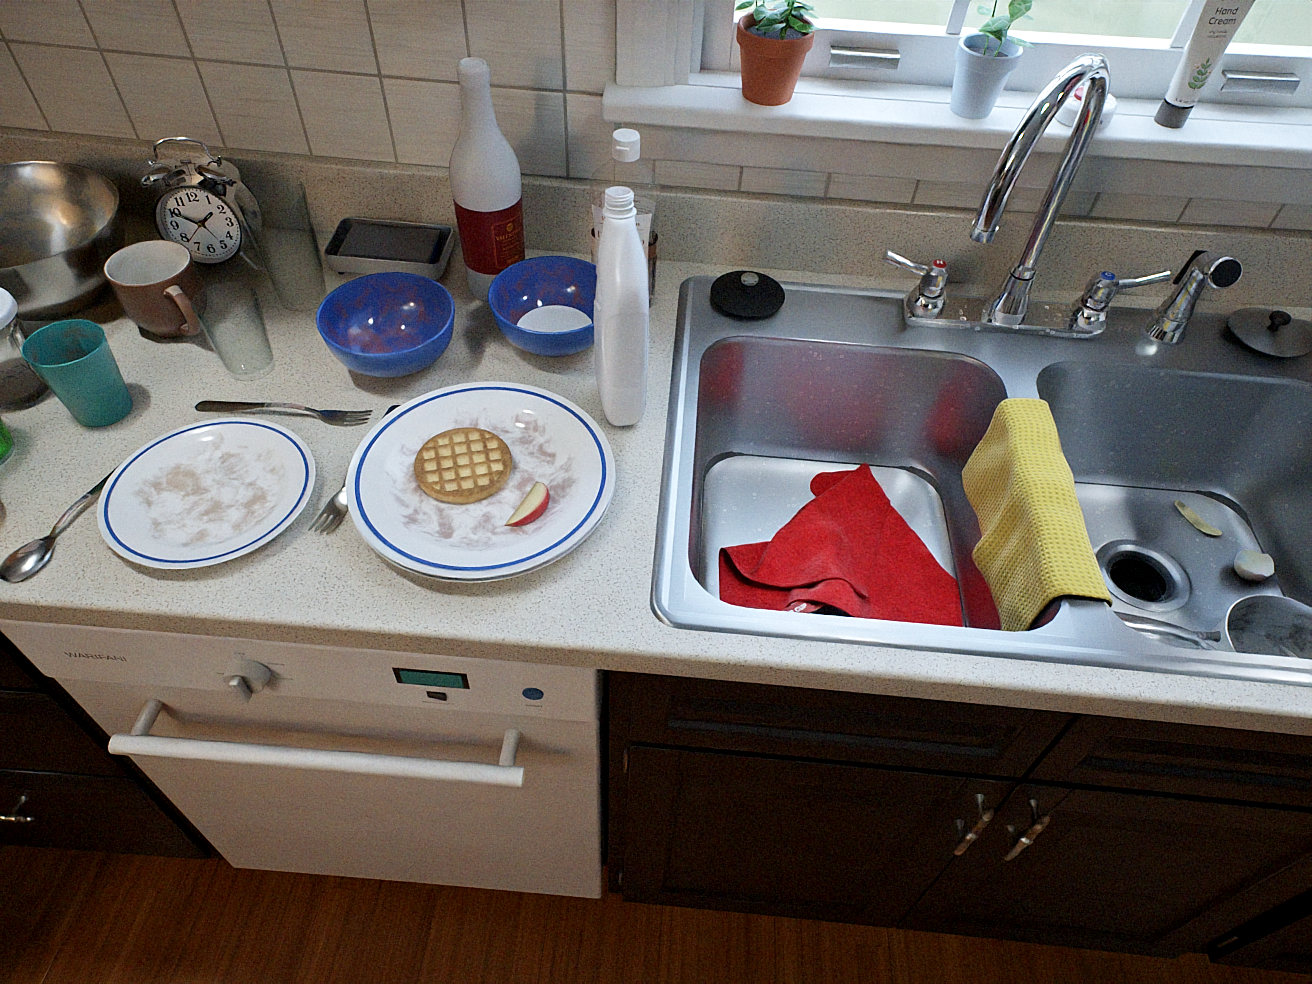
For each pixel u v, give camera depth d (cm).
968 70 97.2
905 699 85.2
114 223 103.5
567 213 115.8
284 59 105.5
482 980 143.4
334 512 88.5
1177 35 101.3
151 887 150.8
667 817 112.2
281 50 104.8
